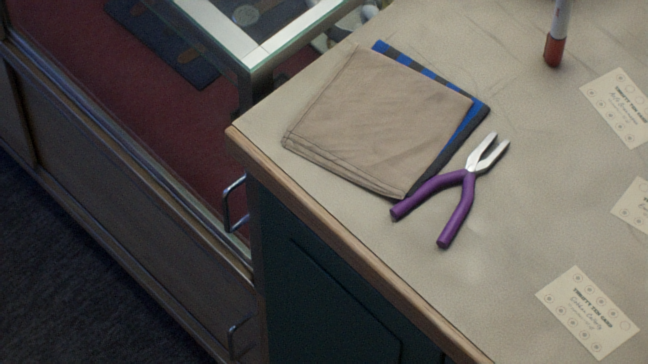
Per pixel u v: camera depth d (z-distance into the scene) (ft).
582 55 5.556
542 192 5.270
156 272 8.022
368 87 5.451
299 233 5.586
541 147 5.361
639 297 5.070
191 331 7.966
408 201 5.209
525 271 5.118
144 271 8.137
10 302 8.453
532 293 5.078
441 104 5.410
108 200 7.887
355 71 5.488
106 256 8.595
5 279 8.524
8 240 8.647
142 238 7.839
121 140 7.134
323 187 5.282
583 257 5.144
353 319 5.659
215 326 7.806
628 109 5.437
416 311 5.074
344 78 5.474
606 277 5.107
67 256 8.595
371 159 5.302
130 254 8.196
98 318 8.404
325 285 5.665
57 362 8.274
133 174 7.100
